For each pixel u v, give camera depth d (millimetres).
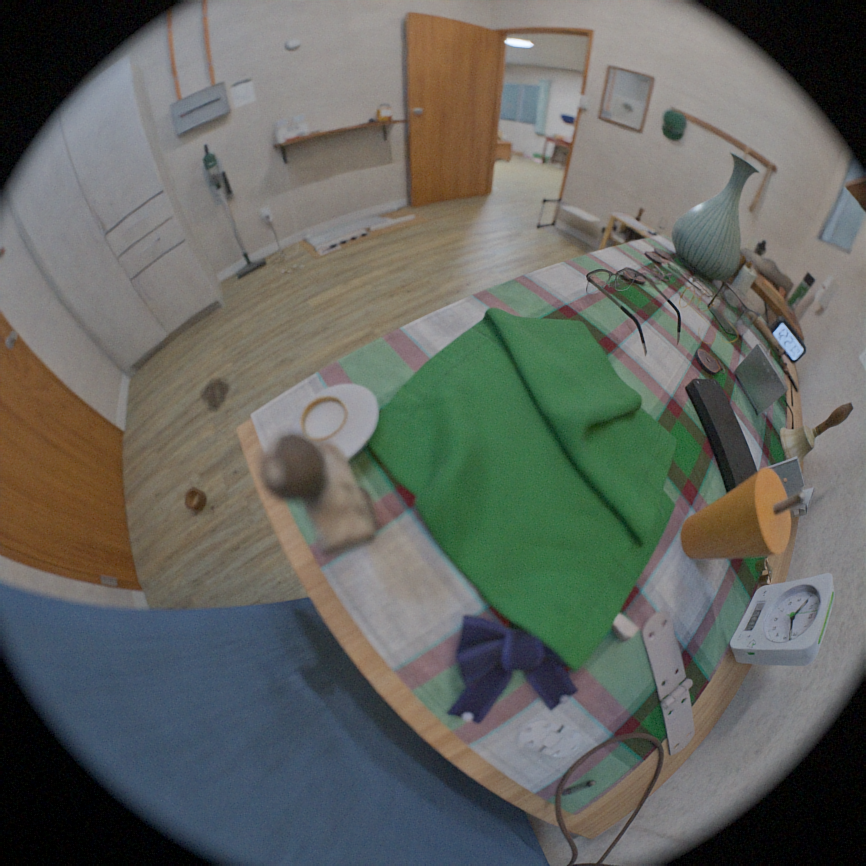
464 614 161
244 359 1261
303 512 203
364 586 178
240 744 55
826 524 112
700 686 107
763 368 226
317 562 185
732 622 133
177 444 1013
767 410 260
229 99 617
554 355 277
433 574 184
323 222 1951
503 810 103
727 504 137
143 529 791
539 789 82
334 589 176
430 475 217
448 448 214
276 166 1300
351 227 1977
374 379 266
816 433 165
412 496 213
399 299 1459
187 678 66
